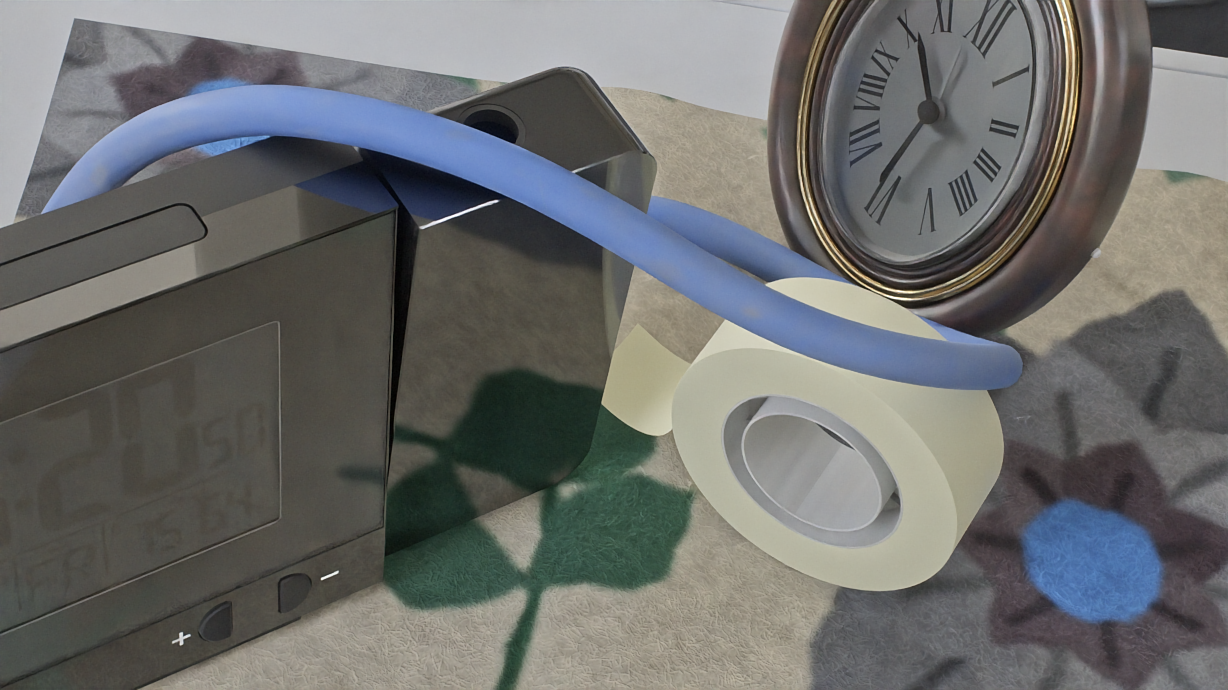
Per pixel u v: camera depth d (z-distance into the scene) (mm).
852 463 443
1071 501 463
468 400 406
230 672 416
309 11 519
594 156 375
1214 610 453
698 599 435
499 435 420
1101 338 489
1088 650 443
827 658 433
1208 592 455
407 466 411
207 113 369
